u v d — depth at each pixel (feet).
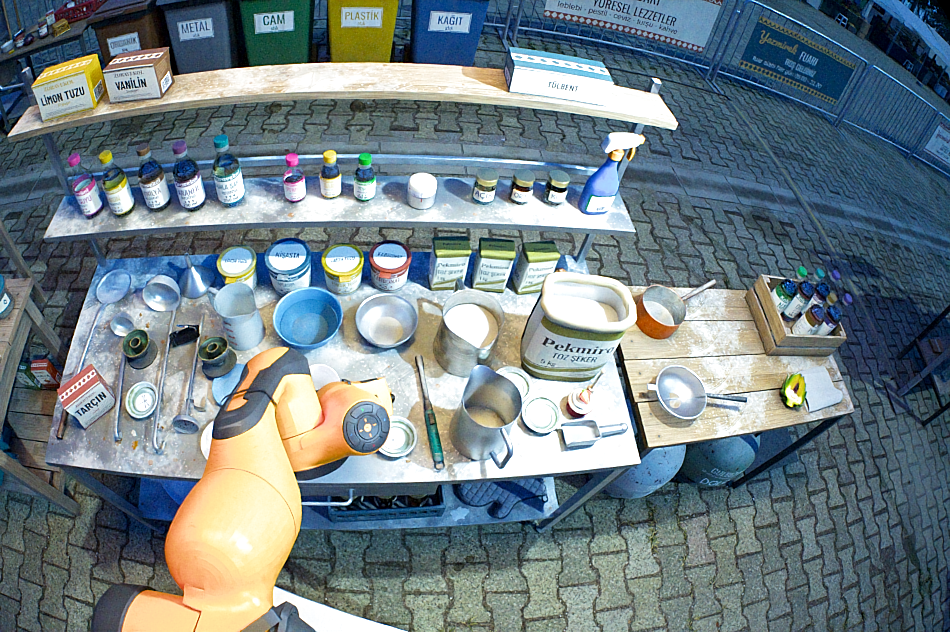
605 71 2.979
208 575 1.065
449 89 2.891
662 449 5.581
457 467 3.655
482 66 12.190
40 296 4.440
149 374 3.651
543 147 10.425
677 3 12.228
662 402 4.069
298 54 9.587
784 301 4.689
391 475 3.551
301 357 2.212
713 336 4.783
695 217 9.944
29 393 5.113
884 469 7.050
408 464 3.616
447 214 3.667
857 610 5.452
